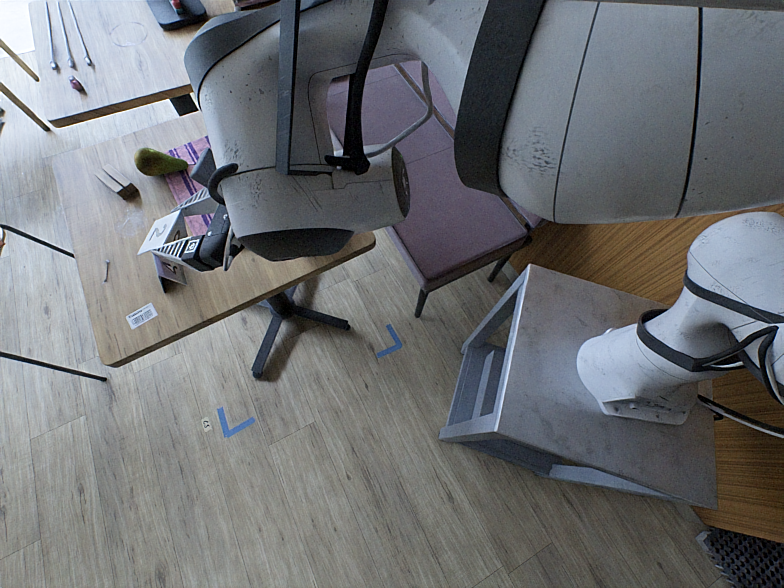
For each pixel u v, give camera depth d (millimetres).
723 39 103
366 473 1246
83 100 927
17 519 1155
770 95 103
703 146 117
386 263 1600
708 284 426
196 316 692
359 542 1162
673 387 565
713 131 113
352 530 1175
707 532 1192
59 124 908
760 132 109
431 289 1159
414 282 1565
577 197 148
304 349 1423
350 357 1416
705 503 611
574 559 1163
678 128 117
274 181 246
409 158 1256
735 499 1003
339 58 219
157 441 1265
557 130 135
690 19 107
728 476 992
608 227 1002
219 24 222
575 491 1246
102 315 686
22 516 1159
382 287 1549
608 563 1162
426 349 1440
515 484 1248
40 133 1850
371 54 197
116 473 1219
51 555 1119
